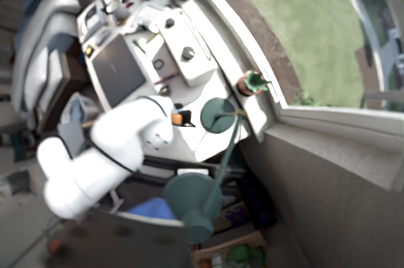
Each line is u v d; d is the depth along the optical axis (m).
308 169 0.243
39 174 1.440
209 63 0.318
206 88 0.470
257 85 0.354
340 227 0.130
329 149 0.177
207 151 0.519
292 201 0.431
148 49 0.431
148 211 0.078
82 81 0.933
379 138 0.076
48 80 0.544
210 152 0.521
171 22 0.274
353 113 0.125
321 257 0.211
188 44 0.305
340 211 0.135
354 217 0.092
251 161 1.080
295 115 0.326
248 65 0.413
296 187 0.349
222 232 0.978
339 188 0.138
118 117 0.156
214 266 0.513
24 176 1.261
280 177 0.485
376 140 0.082
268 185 0.814
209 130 0.487
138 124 0.177
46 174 0.106
